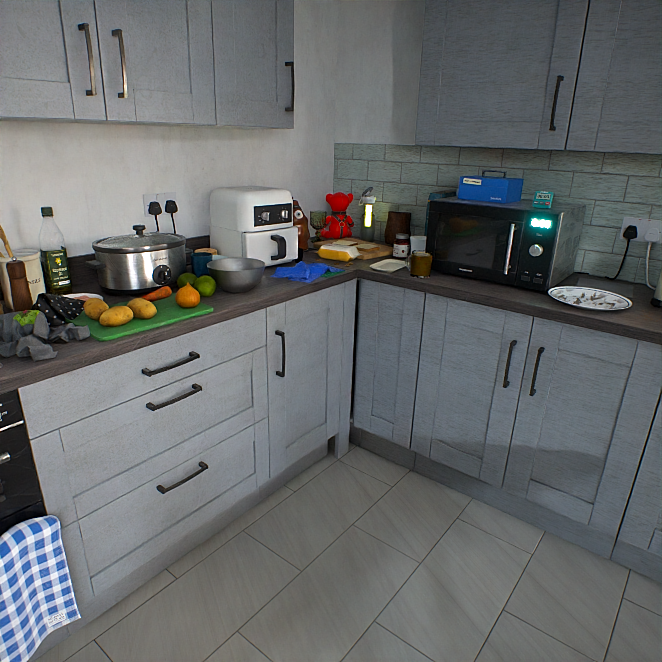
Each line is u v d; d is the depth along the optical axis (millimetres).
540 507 1902
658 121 1529
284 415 1926
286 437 1989
